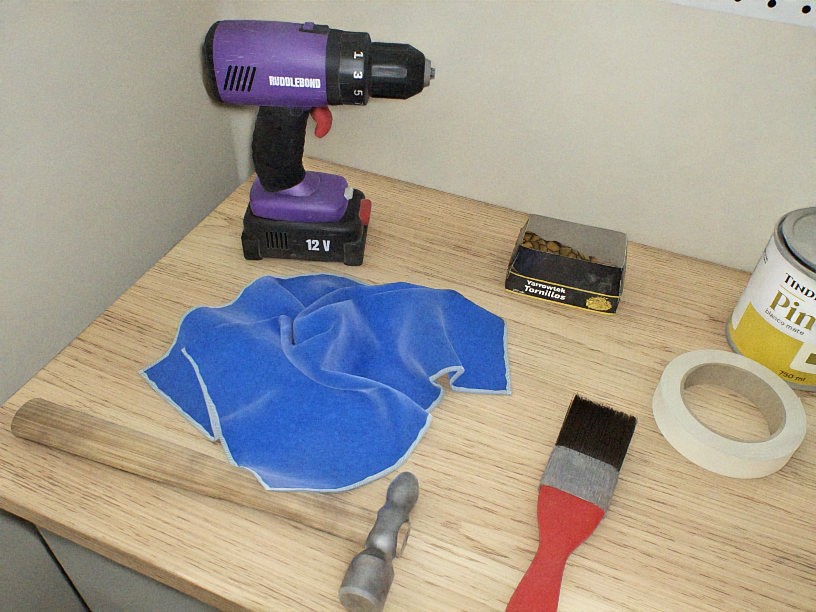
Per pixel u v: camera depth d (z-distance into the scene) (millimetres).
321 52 559
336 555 470
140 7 646
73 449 504
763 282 580
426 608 447
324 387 557
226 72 565
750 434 560
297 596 449
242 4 747
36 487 497
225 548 470
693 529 496
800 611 456
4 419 539
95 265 690
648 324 649
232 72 565
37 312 636
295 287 663
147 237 754
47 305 645
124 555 472
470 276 689
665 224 720
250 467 507
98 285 702
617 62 635
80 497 493
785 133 618
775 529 499
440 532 486
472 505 502
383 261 700
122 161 683
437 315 584
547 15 632
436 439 543
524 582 449
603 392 586
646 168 689
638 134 670
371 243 720
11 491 494
